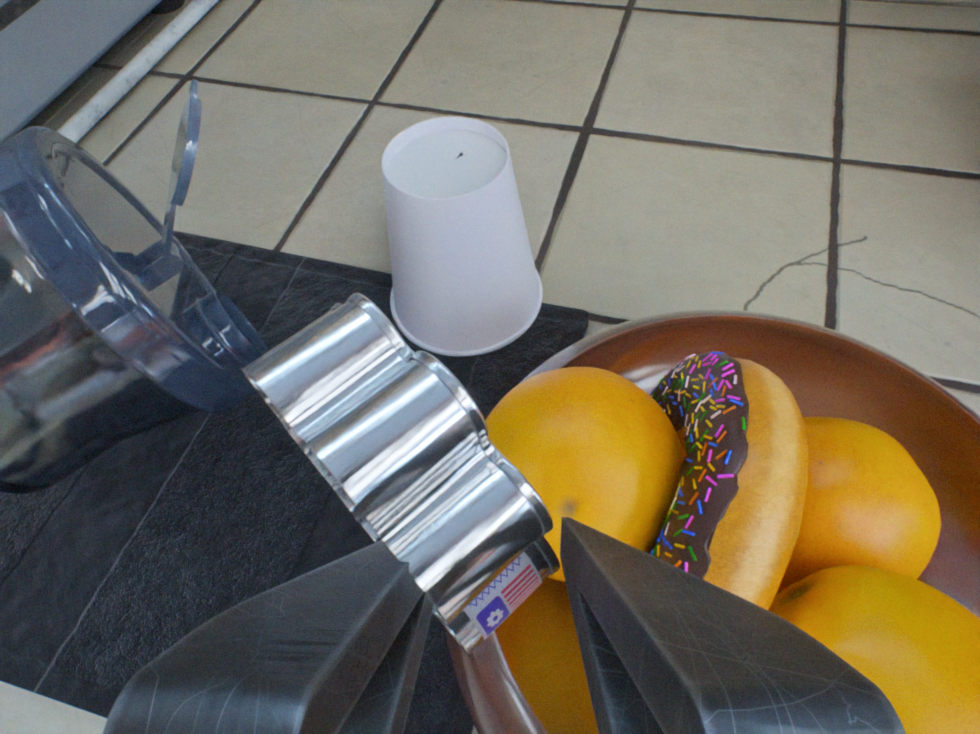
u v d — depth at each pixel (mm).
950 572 236
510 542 115
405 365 116
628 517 172
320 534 279
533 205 390
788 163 395
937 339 318
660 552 171
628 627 91
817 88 434
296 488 292
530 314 332
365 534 278
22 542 286
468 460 118
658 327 263
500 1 524
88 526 289
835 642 163
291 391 116
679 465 186
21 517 293
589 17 502
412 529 113
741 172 394
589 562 114
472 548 112
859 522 192
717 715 65
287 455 302
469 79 467
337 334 121
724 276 349
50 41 435
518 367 320
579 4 513
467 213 267
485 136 292
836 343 248
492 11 517
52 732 247
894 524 193
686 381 199
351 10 532
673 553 164
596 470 171
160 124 461
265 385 116
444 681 244
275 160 430
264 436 308
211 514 288
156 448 308
